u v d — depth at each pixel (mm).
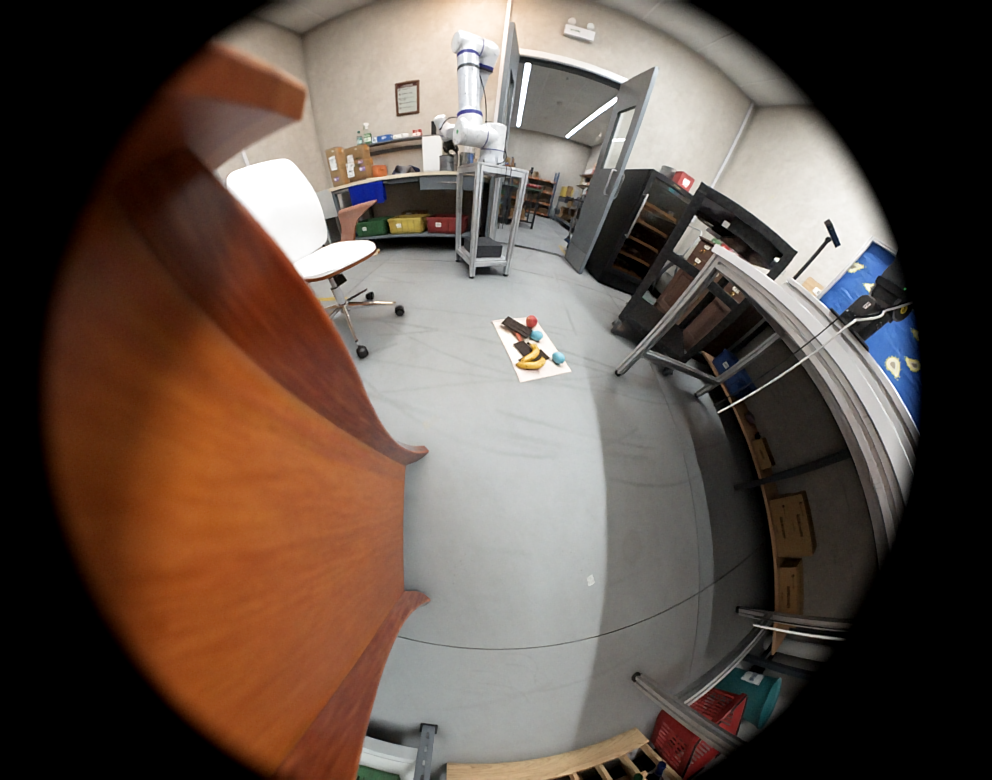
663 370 999
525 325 1046
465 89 320
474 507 553
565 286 1464
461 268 1451
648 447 699
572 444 694
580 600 377
